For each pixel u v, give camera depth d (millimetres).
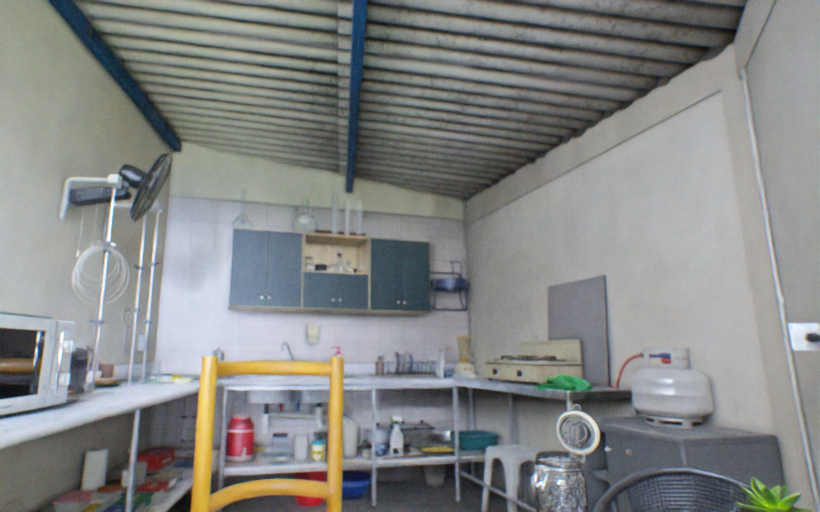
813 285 1602
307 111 3429
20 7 2165
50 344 1590
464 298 4608
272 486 2599
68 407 1665
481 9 2205
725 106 2235
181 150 4160
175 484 2790
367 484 3629
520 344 3622
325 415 4005
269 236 3906
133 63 3040
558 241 3367
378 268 4098
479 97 2954
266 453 3675
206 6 2424
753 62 1988
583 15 2189
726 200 2215
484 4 2187
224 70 2971
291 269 3903
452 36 2437
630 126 2775
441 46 2513
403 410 4254
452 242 4685
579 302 3105
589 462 2355
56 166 2446
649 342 2578
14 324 1413
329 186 4452
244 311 4058
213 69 2975
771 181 1899
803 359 1756
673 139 2506
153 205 2953
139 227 3474
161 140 3868
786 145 1716
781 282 1897
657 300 2544
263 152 4211
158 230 3840
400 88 2952
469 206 4682
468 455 3661
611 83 2635
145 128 3548
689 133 2418
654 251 2581
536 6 2178
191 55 2853
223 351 3642
